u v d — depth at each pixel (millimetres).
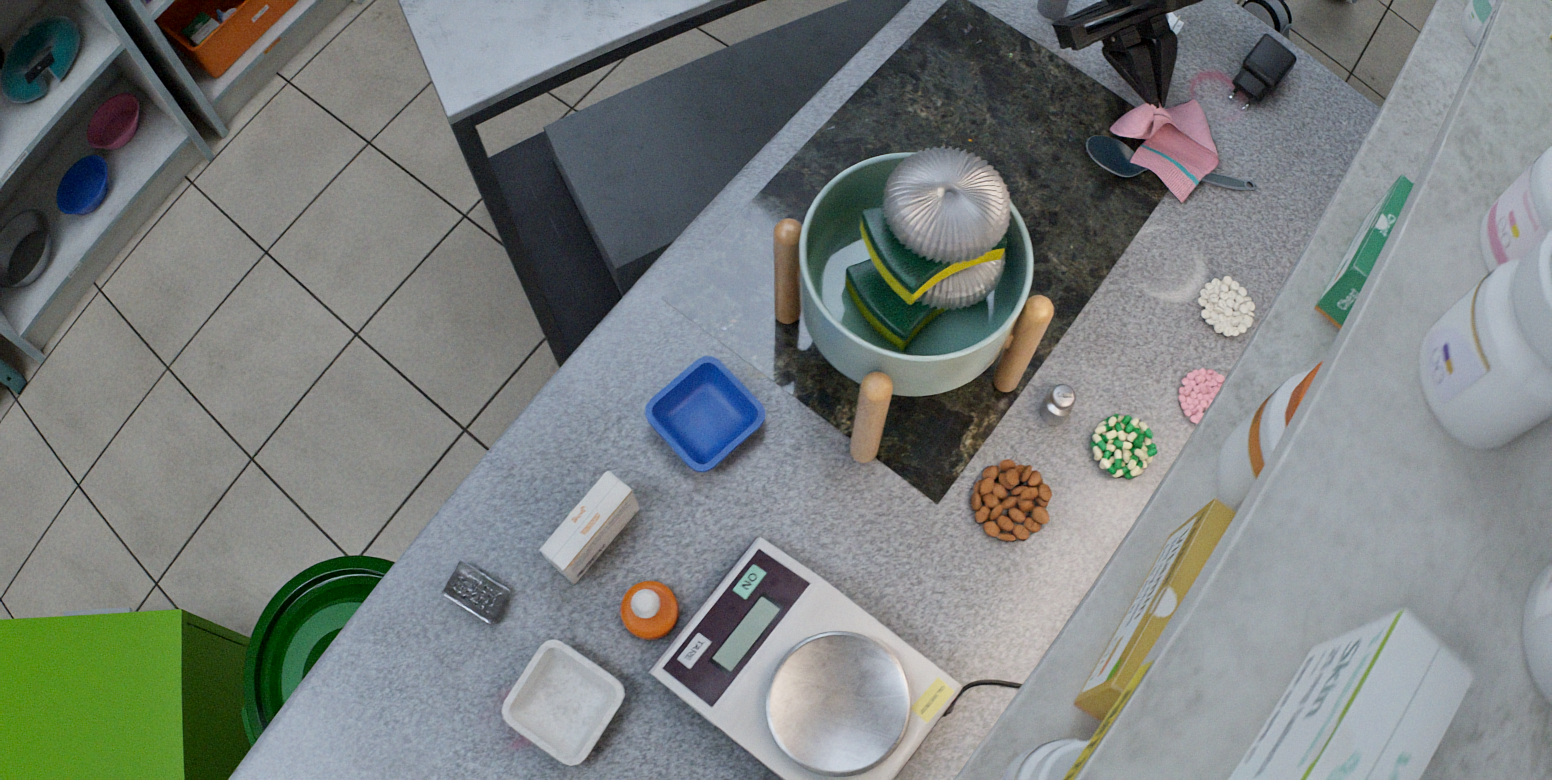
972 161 745
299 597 1390
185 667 1393
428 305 1947
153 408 1882
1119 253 992
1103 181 1014
